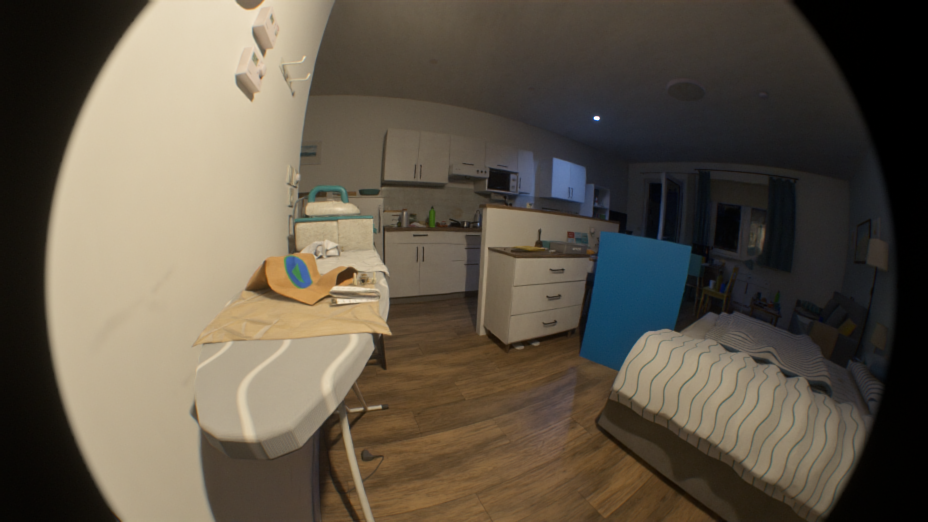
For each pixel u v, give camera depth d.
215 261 0.367
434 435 1.138
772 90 0.686
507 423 1.246
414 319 2.570
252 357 0.202
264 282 0.400
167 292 0.205
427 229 2.836
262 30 0.270
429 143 2.845
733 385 0.537
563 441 1.096
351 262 0.714
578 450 1.026
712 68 0.989
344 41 1.400
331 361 0.226
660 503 0.617
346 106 2.550
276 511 0.342
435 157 2.925
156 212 0.168
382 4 1.028
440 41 1.596
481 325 2.278
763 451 0.327
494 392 1.514
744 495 0.333
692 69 1.153
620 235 1.600
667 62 1.235
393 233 2.707
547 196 3.863
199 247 0.302
